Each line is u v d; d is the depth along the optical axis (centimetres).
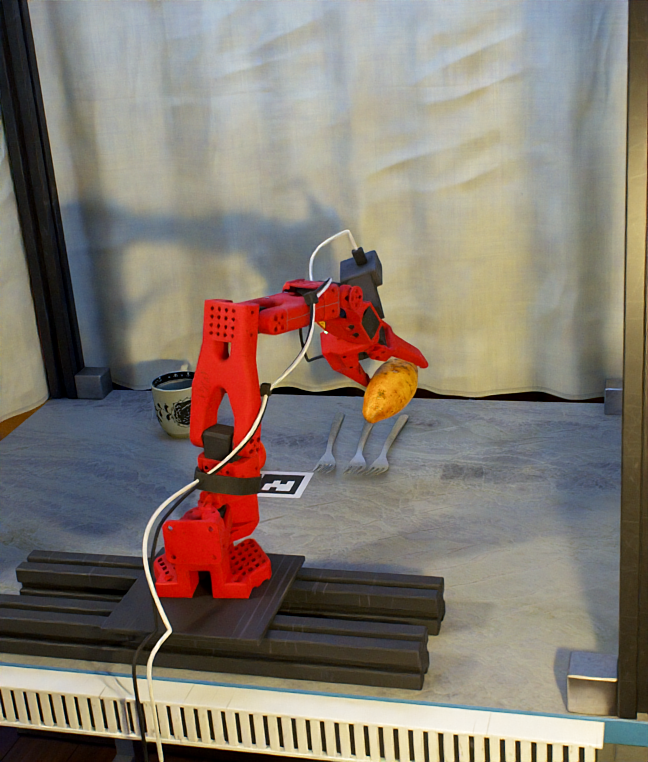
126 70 159.7
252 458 114.2
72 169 167.5
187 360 174.8
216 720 104.4
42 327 170.2
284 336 169.2
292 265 163.7
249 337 111.3
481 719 99.5
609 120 146.9
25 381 169.2
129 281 169.3
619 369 158.1
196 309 171.4
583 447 146.0
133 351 172.9
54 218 166.2
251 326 111.3
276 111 156.5
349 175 157.1
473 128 150.6
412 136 154.0
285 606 114.3
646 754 99.5
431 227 156.6
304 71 154.0
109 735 107.9
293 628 106.9
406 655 102.0
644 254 83.4
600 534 126.0
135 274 169.2
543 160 151.0
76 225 170.4
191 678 107.4
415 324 164.3
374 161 156.3
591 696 97.9
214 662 107.4
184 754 228.7
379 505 135.7
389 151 156.0
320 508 136.1
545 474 139.9
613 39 143.3
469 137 151.0
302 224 160.9
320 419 159.9
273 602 109.4
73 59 160.1
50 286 167.4
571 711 98.9
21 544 133.3
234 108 157.3
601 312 155.9
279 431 157.2
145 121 162.2
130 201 165.8
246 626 106.0
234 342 111.2
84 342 176.0
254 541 117.0
